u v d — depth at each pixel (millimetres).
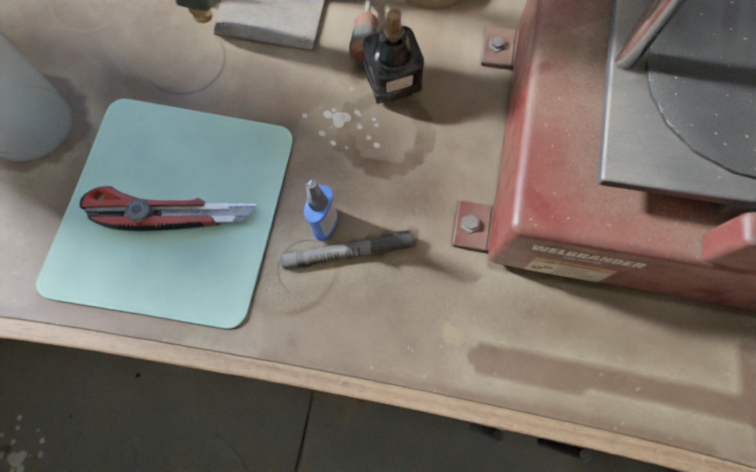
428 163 557
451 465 1289
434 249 526
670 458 466
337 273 519
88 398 1352
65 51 603
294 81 590
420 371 489
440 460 1293
